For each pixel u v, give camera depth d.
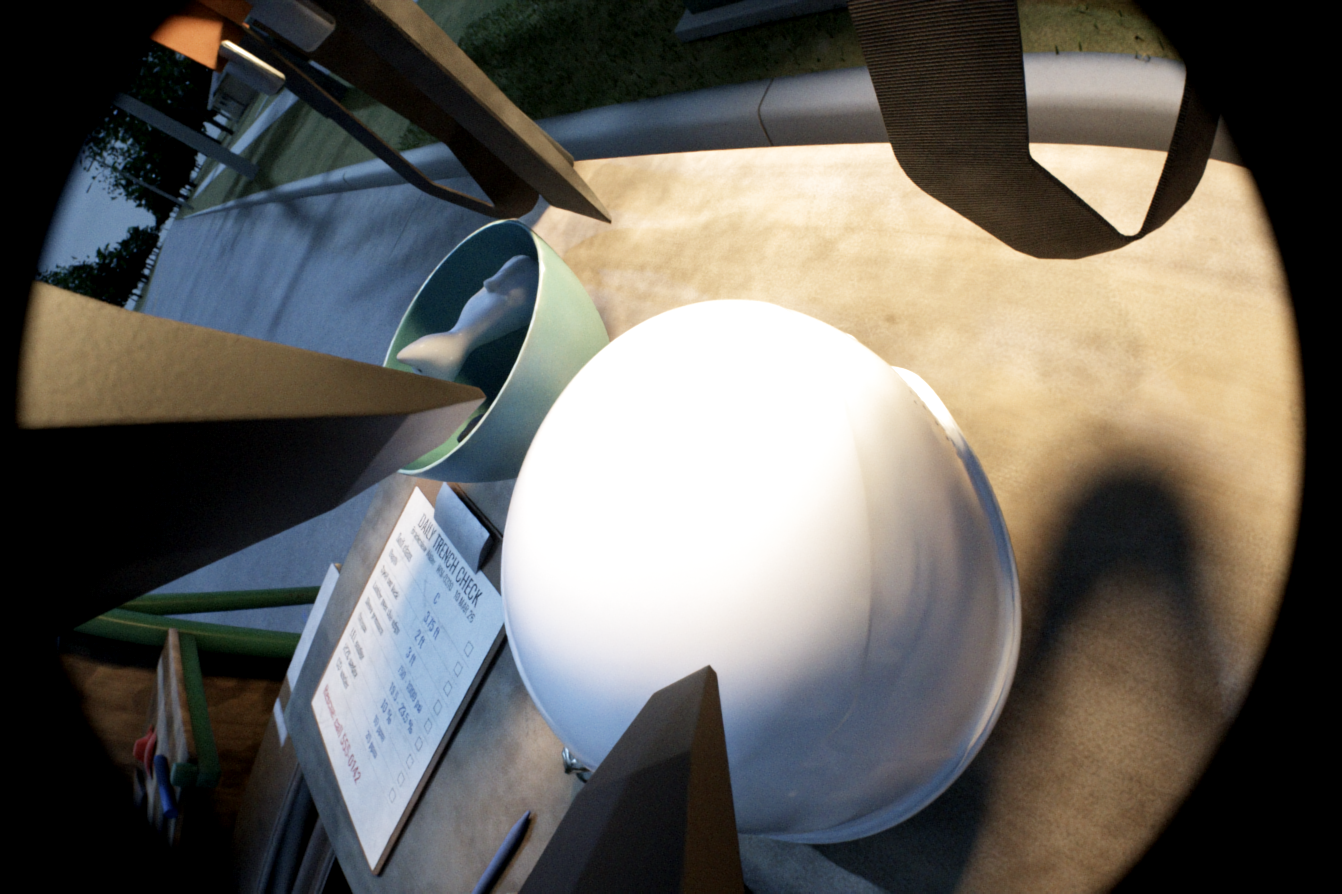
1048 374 0.248
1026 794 0.202
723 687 0.139
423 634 0.476
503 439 0.319
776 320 0.196
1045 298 0.259
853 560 0.142
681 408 0.172
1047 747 0.203
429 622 0.476
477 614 0.439
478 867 0.362
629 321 0.444
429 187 0.483
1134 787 0.179
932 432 0.180
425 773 0.421
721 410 0.165
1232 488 0.189
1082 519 0.222
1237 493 0.187
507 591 0.198
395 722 0.464
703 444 0.160
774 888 0.247
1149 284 0.230
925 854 0.216
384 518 0.593
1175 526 0.200
